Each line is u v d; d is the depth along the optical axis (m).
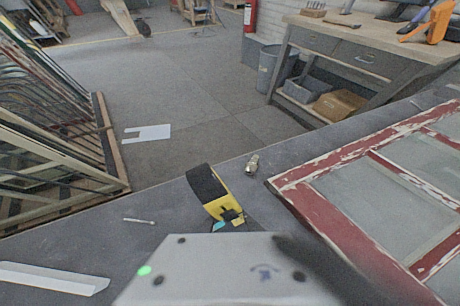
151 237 0.313
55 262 0.290
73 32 3.986
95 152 1.369
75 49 3.250
